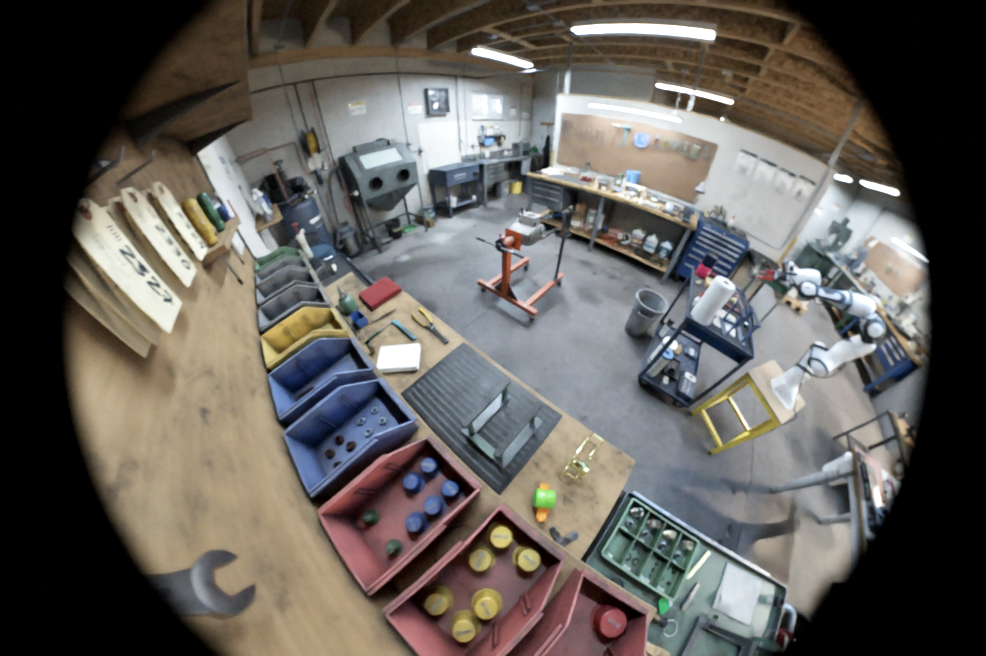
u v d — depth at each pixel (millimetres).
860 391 1207
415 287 2562
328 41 1386
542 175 2941
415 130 2987
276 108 1495
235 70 133
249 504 114
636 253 2781
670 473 1195
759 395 905
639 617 132
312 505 193
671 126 1916
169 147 182
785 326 2118
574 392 1681
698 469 1176
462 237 3403
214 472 101
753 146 1406
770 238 1757
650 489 1146
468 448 615
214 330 213
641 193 2373
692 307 1186
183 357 132
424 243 3302
